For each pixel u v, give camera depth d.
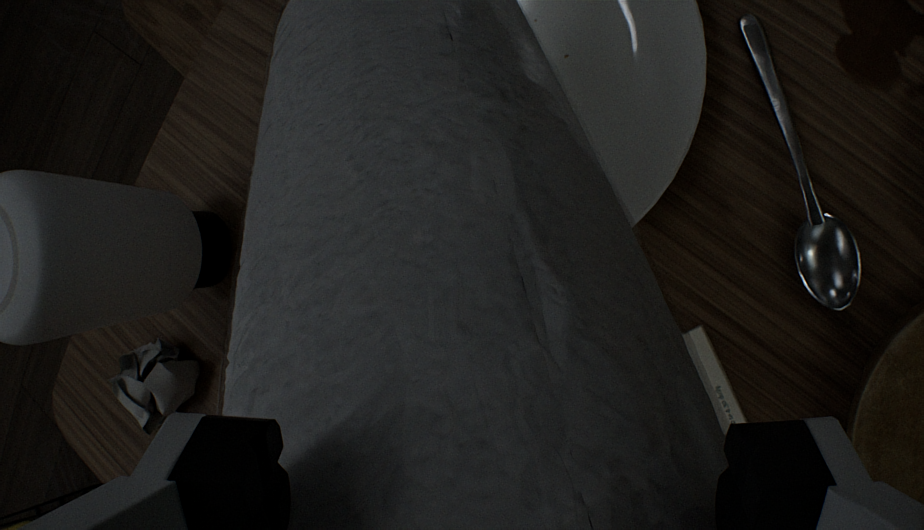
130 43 1.470
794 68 0.343
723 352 0.362
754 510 0.090
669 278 0.370
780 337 0.352
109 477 0.518
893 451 0.307
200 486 0.091
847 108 0.334
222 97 0.462
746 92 0.352
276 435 0.106
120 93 1.483
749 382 0.358
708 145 0.360
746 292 0.357
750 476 0.093
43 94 1.581
